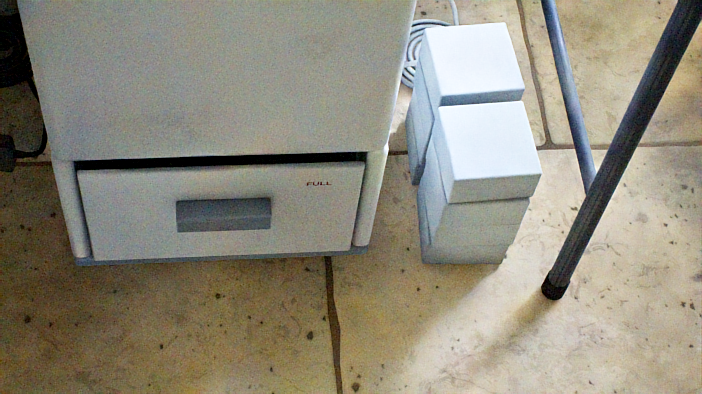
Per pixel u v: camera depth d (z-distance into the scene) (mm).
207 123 1138
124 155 1172
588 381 1393
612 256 1485
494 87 1354
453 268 1457
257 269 1434
